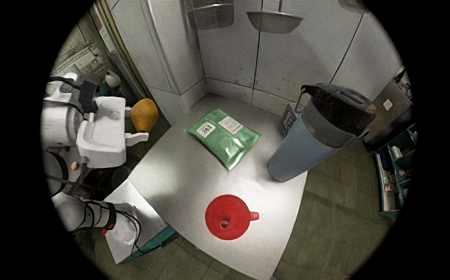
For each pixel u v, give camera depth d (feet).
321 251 1.713
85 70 2.556
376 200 2.055
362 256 1.200
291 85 1.083
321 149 0.382
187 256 1.940
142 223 1.227
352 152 3.349
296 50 0.795
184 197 0.839
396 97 1.846
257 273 0.478
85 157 0.294
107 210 0.906
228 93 1.673
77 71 2.225
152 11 0.569
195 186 0.896
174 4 0.670
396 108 1.851
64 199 0.393
